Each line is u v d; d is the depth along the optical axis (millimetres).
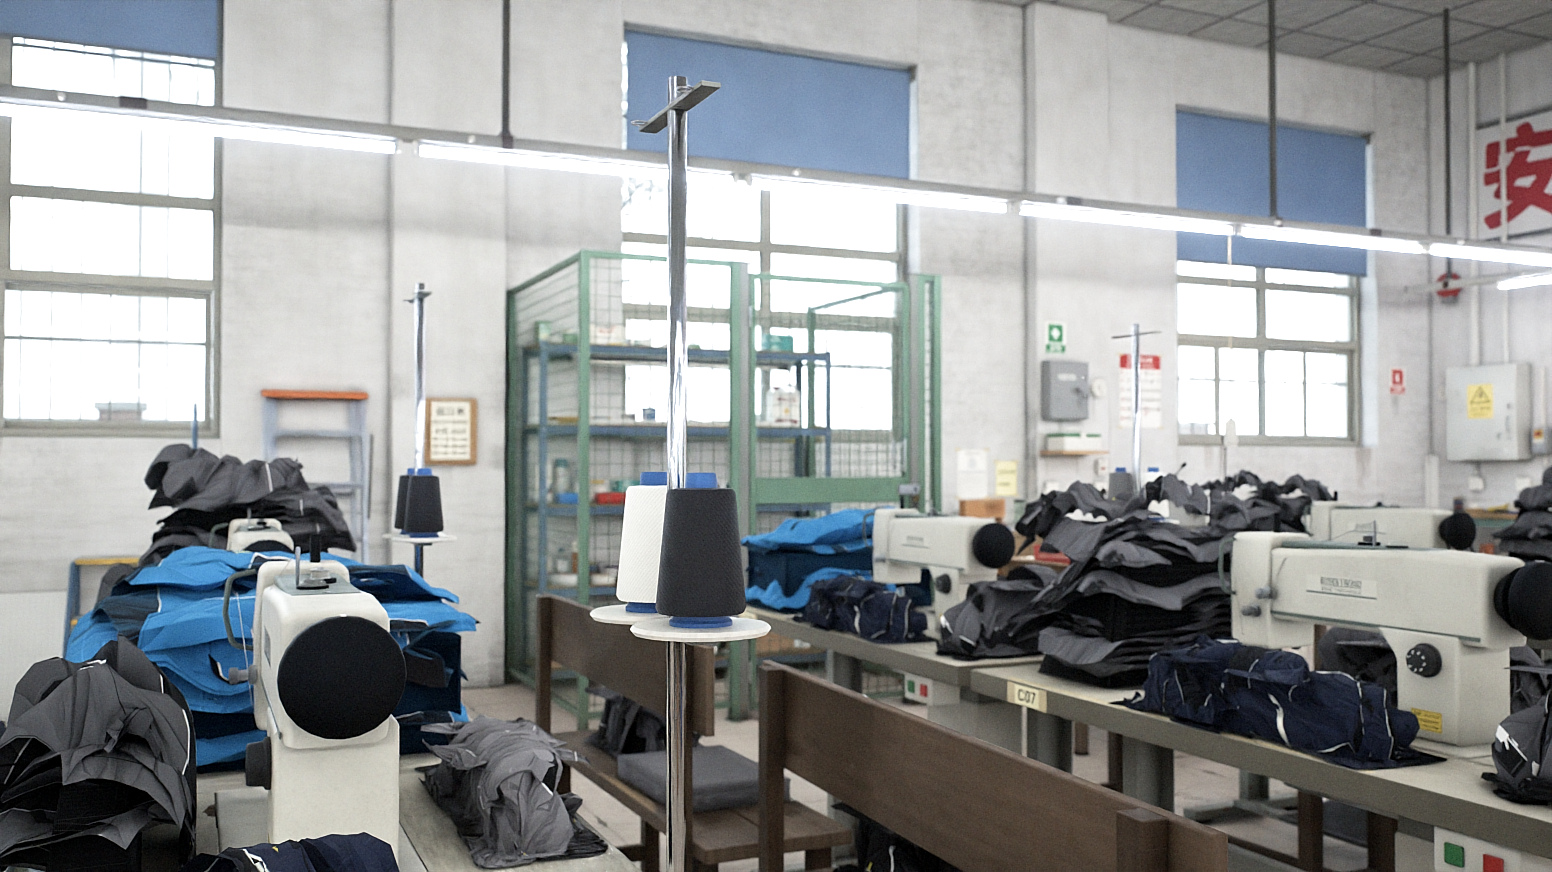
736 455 5723
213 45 6226
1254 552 2088
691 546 922
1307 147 9217
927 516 3048
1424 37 8745
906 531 3111
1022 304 8103
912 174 7875
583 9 6947
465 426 6503
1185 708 1916
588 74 6952
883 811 1734
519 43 6798
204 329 6317
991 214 8018
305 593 1222
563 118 6890
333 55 6406
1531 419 8887
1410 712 1708
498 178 6618
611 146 6998
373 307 6463
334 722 1075
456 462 6472
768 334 7200
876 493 6015
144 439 6022
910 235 7891
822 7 7552
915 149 7845
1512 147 9027
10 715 1208
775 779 2054
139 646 1565
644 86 7139
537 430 6778
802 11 7497
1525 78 8957
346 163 6422
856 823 3594
